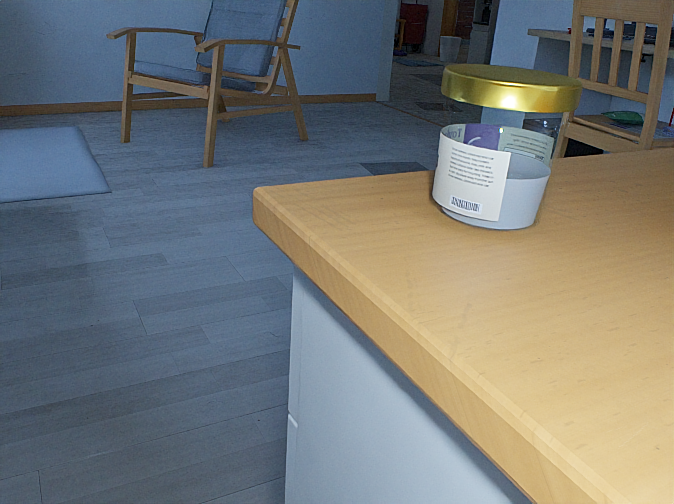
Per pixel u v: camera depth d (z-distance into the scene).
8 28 3.396
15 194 2.346
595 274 0.262
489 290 0.242
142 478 1.080
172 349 1.460
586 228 0.315
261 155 3.096
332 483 0.350
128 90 3.077
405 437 0.267
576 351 0.204
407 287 0.239
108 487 1.054
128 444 1.156
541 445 0.163
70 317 1.560
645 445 0.162
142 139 3.244
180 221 2.211
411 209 0.324
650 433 0.166
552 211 0.336
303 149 3.258
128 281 1.762
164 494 1.050
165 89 2.911
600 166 0.437
